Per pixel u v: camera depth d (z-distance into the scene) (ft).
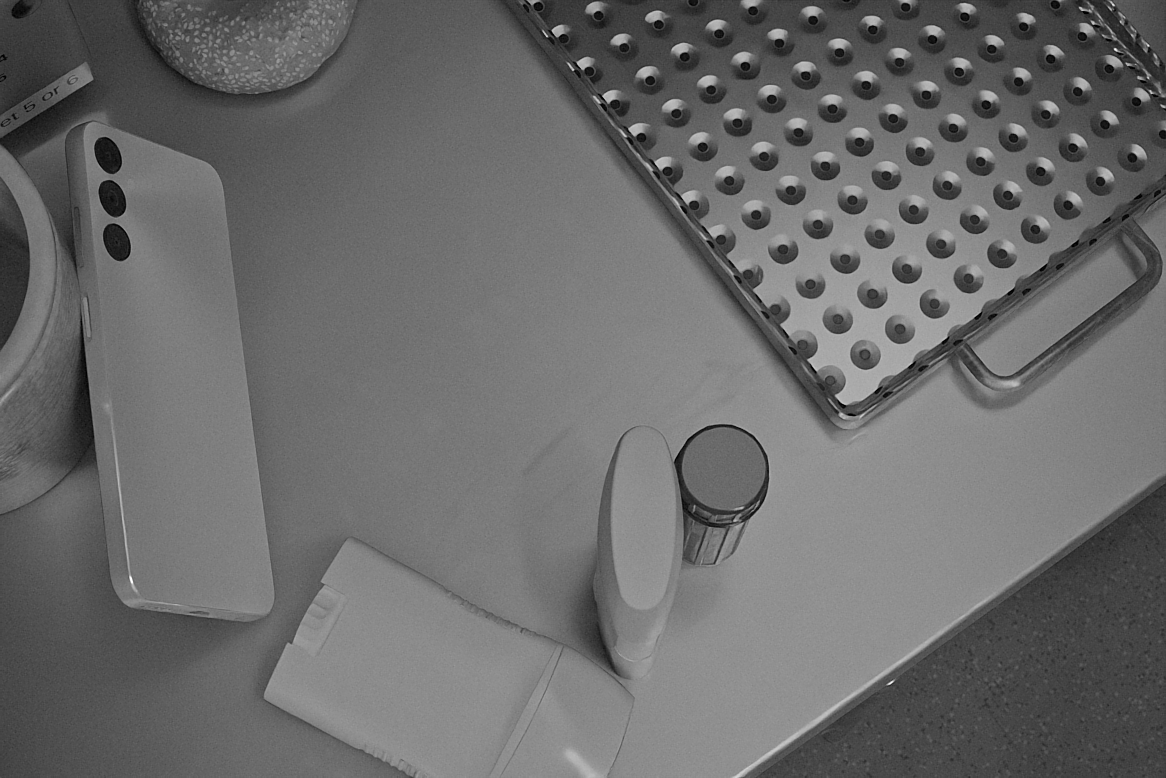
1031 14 2.831
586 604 2.629
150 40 2.764
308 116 2.788
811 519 2.661
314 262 2.736
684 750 2.584
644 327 2.721
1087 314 2.737
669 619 2.626
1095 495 2.675
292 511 2.652
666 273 2.740
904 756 5.530
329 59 2.809
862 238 2.744
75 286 2.462
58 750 2.569
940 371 2.713
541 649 2.534
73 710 2.582
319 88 2.798
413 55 2.812
